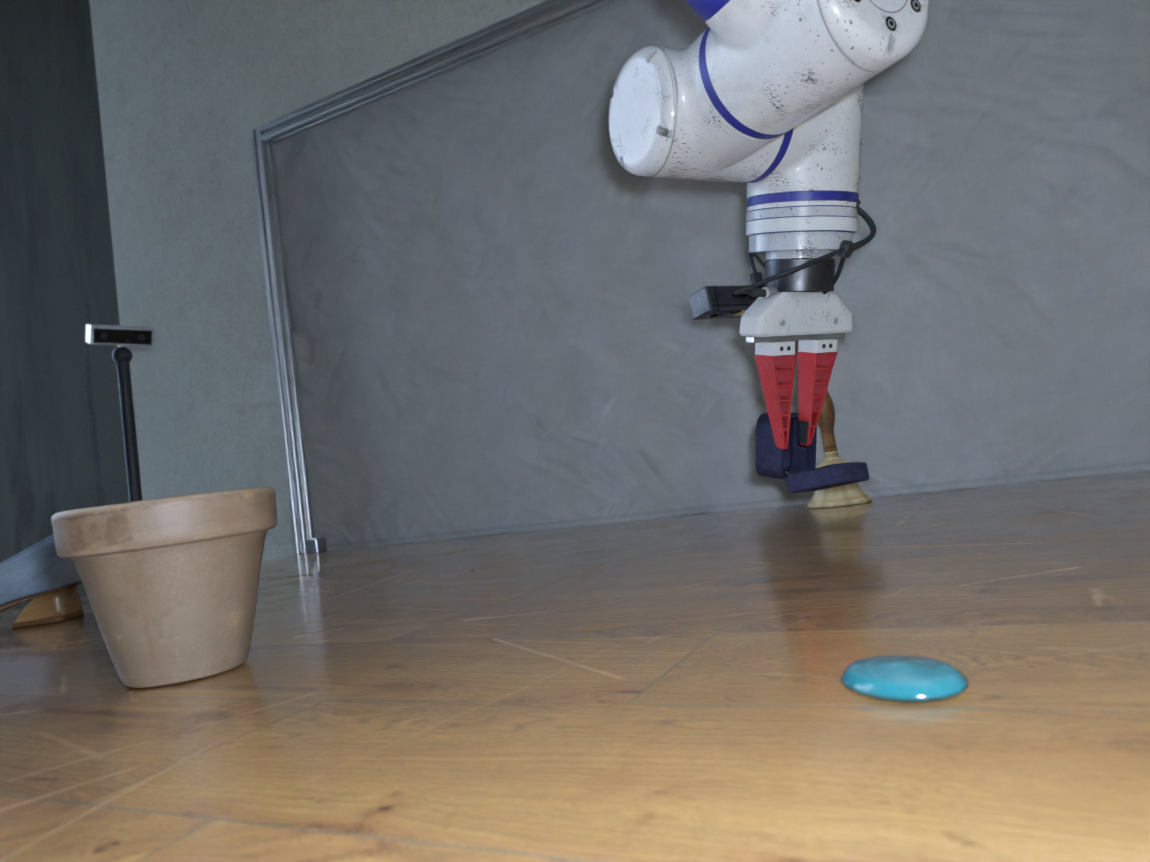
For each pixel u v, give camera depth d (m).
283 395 1.576
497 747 0.257
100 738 0.334
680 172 0.664
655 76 0.622
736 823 0.182
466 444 1.427
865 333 1.118
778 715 0.252
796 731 0.236
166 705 0.380
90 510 0.405
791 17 0.513
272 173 1.611
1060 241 1.017
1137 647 0.274
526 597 0.581
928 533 0.645
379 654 0.438
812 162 0.693
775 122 0.589
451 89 1.436
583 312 1.315
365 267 1.523
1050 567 0.437
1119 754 0.192
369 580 0.857
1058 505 0.722
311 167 1.592
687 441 1.245
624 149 0.670
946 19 1.074
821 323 0.759
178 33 1.922
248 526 0.438
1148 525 0.539
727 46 0.565
